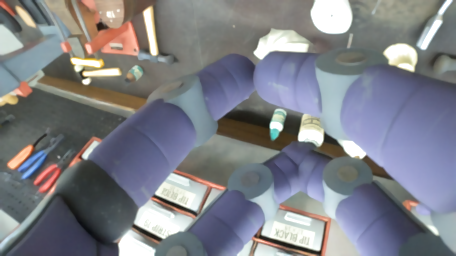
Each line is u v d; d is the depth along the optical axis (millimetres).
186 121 62
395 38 351
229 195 81
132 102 830
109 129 732
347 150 503
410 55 345
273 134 572
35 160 616
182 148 61
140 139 52
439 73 330
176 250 67
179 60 628
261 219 78
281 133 684
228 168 630
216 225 72
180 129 60
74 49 526
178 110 61
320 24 343
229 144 690
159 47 616
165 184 420
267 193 79
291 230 347
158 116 57
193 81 67
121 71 763
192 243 68
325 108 52
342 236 469
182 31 546
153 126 55
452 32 303
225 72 73
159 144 54
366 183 65
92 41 488
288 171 85
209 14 482
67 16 447
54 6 425
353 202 62
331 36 413
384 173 555
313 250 347
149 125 55
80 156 478
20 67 596
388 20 334
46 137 721
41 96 930
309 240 331
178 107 62
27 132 748
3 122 760
